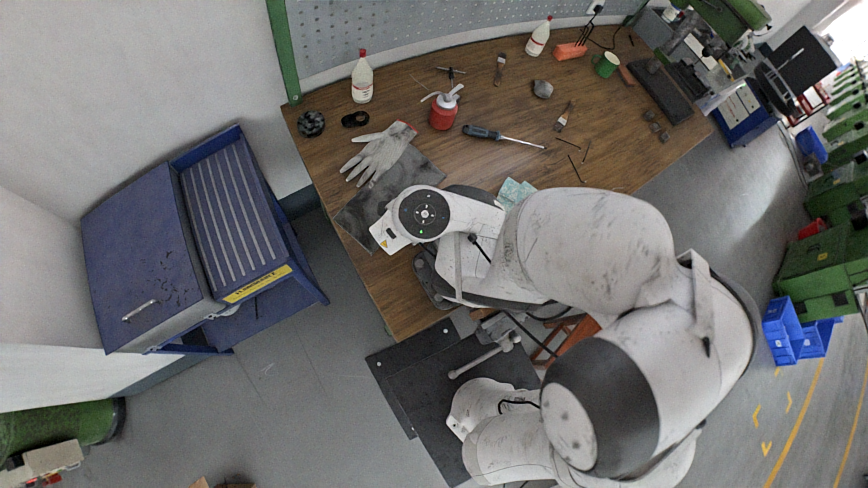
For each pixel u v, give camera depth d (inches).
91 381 29.22
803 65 78.98
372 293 31.55
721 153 100.80
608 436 6.06
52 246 21.85
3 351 13.16
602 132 43.00
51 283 20.22
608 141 42.68
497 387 27.85
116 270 24.90
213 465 47.74
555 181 38.74
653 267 8.38
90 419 35.46
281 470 50.61
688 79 42.48
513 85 42.58
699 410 6.23
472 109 39.96
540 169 38.88
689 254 9.55
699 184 91.28
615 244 8.54
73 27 12.79
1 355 13.23
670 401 6.11
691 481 60.33
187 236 28.76
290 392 56.06
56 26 11.79
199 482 40.44
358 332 61.87
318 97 37.16
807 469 65.68
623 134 43.85
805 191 116.37
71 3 11.49
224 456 48.98
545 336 67.32
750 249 88.79
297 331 59.88
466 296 18.44
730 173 98.43
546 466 13.17
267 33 26.45
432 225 18.91
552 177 38.84
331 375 58.52
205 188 31.87
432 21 37.14
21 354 15.06
